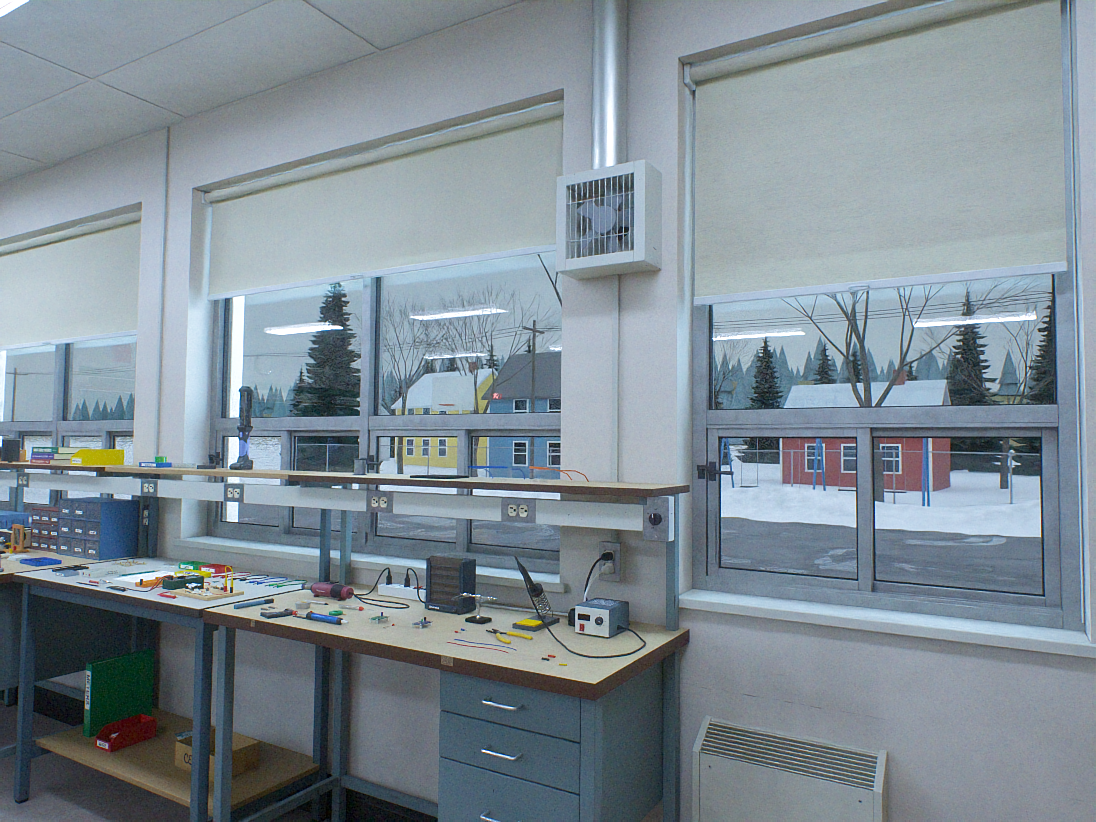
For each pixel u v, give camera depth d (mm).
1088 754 1708
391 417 2994
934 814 1858
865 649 1954
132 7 2641
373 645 2019
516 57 2605
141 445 3626
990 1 1923
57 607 3229
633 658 1885
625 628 2102
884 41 2087
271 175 3344
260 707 3114
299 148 3149
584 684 1694
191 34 2813
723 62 2274
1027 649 1757
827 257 2132
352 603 2505
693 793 2049
